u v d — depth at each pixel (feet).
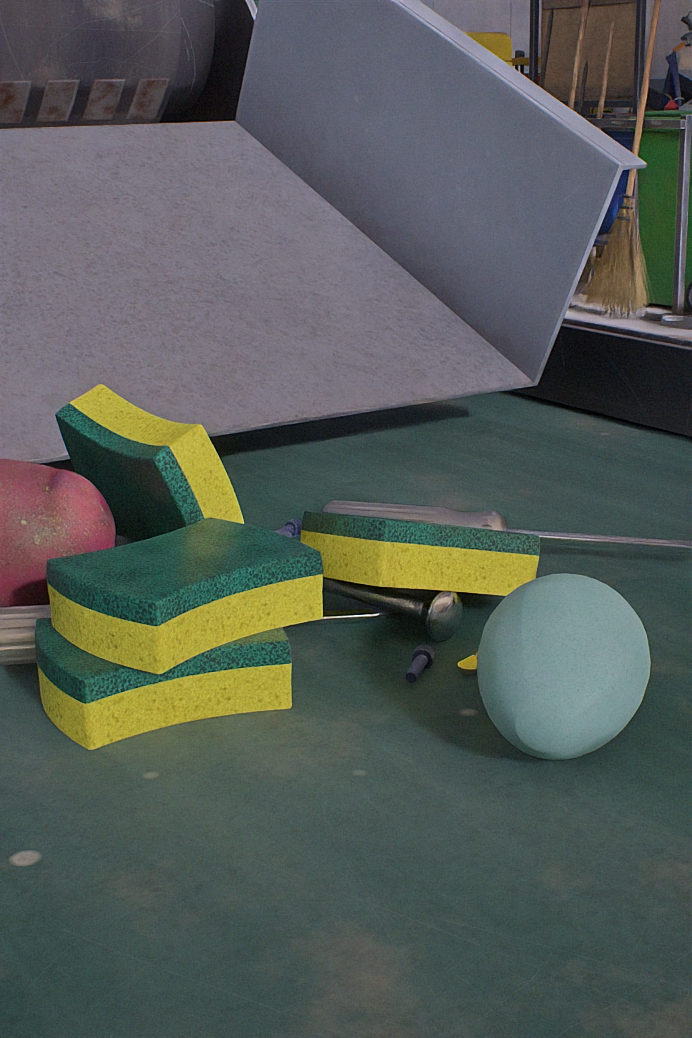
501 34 22.472
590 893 1.360
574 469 2.849
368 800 1.547
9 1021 1.191
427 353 3.097
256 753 1.661
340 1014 1.191
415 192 3.247
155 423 2.064
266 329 3.020
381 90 3.245
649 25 50.697
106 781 1.602
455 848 1.446
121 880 1.400
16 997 1.222
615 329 3.203
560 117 2.882
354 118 3.341
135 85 3.762
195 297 3.047
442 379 3.036
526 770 1.606
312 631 2.030
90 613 1.704
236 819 1.512
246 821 1.508
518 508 2.596
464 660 1.877
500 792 1.558
